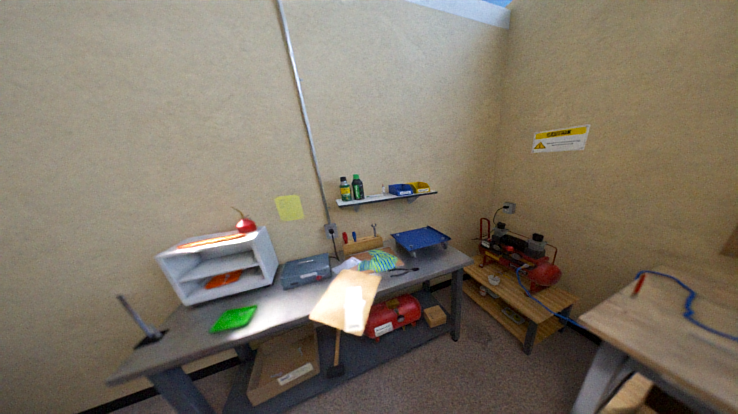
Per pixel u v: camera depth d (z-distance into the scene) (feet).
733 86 1.941
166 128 2.332
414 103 3.466
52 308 2.395
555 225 3.752
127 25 2.004
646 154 2.541
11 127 1.908
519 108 3.918
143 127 2.256
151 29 2.072
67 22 1.862
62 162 2.096
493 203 5.028
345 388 3.090
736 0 1.846
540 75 3.460
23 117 1.919
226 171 2.682
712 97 2.052
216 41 2.286
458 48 3.492
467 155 4.297
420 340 3.357
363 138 3.290
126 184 2.336
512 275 4.214
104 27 1.952
